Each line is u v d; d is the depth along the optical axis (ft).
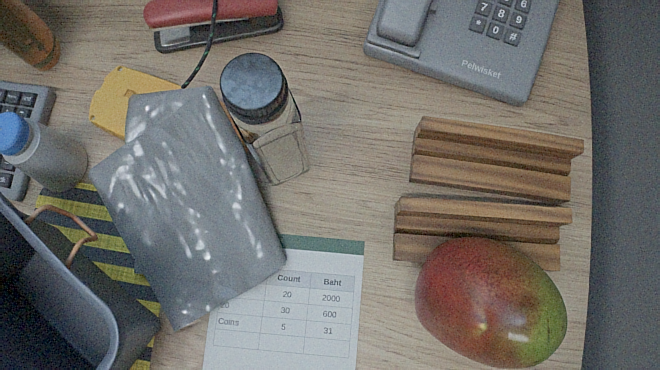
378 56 1.522
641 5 1.324
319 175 1.455
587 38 1.710
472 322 0.992
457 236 1.386
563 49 1.579
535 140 1.350
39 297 1.330
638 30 1.331
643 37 1.301
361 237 1.412
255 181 1.328
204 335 1.338
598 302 1.419
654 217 1.179
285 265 1.387
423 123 1.355
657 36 1.231
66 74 1.521
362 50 1.558
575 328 1.361
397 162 1.470
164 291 1.314
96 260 1.376
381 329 1.352
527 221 1.320
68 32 1.561
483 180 1.404
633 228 1.283
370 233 1.416
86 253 1.380
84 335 1.310
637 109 1.323
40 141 1.191
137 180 1.315
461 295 1.033
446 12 1.463
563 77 1.552
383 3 1.394
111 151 1.460
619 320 1.272
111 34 1.558
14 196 1.375
